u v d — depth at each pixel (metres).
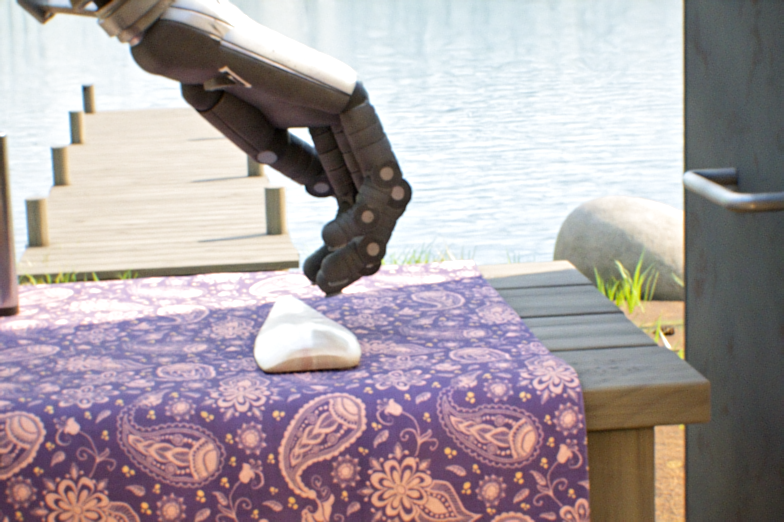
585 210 8.130
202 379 1.101
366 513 1.058
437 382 1.082
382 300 1.332
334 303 1.327
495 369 1.098
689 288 1.462
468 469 1.062
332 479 1.054
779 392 1.253
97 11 1.171
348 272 1.194
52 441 1.041
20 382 1.130
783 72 1.210
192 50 1.140
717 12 1.348
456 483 1.062
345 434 1.056
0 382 1.132
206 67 1.147
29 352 1.207
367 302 1.326
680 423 1.089
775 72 1.226
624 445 1.098
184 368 1.150
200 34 1.134
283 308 1.288
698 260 1.432
